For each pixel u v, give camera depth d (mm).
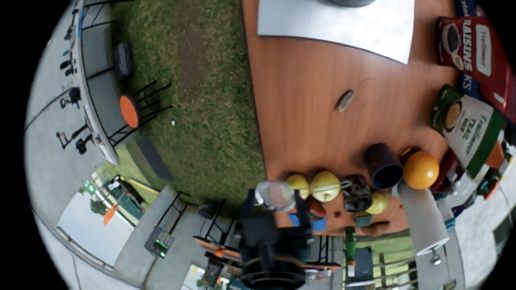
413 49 172
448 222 222
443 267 817
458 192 365
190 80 1082
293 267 109
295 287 122
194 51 925
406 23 139
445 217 243
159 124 1450
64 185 439
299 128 339
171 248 1932
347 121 303
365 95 260
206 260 1838
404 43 165
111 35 769
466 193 350
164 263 1649
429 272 933
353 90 262
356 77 245
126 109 824
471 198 876
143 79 1139
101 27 548
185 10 709
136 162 2307
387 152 278
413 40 160
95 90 862
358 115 289
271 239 92
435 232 173
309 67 256
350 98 258
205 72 1022
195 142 1502
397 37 164
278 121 340
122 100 779
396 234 1968
